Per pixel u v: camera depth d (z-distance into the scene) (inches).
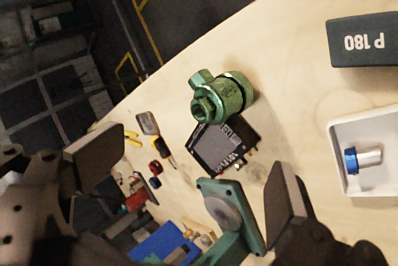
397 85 4.89
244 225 14.62
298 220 2.17
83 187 2.89
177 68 13.04
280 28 7.21
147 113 18.29
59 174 2.21
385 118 5.55
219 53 10.07
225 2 43.37
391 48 4.19
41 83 50.14
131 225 41.31
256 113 10.20
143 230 44.37
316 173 9.01
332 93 6.89
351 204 8.05
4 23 83.64
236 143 10.64
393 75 4.87
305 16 6.26
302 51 7.04
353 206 8.00
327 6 5.50
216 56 10.30
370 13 4.27
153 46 72.03
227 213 14.63
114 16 82.70
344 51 5.34
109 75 118.67
